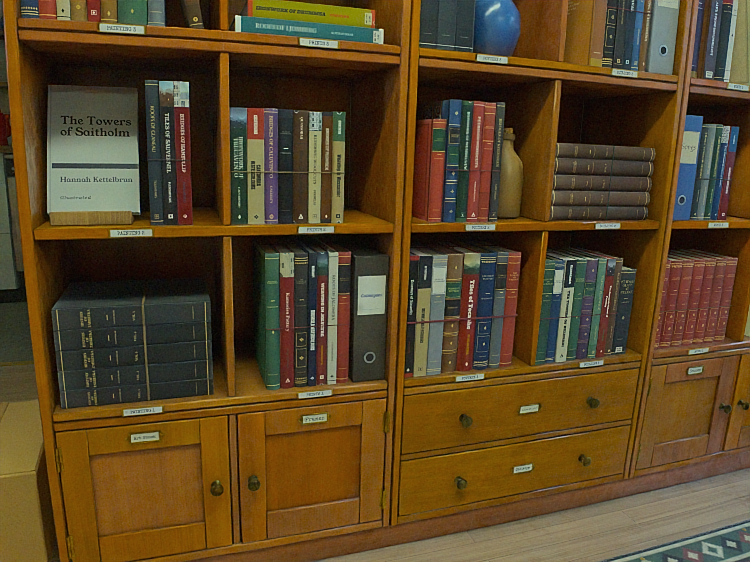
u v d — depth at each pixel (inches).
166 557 46.32
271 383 46.71
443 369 51.57
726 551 52.97
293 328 46.45
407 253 47.06
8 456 47.50
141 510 45.07
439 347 50.73
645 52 51.00
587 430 57.85
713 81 53.30
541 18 49.63
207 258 55.47
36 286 38.82
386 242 48.21
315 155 43.84
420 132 49.01
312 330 46.80
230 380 44.92
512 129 51.39
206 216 47.25
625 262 59.70
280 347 46.48
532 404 54.62
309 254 45.34
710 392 62.91
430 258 48.55
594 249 64.25
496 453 54.65
